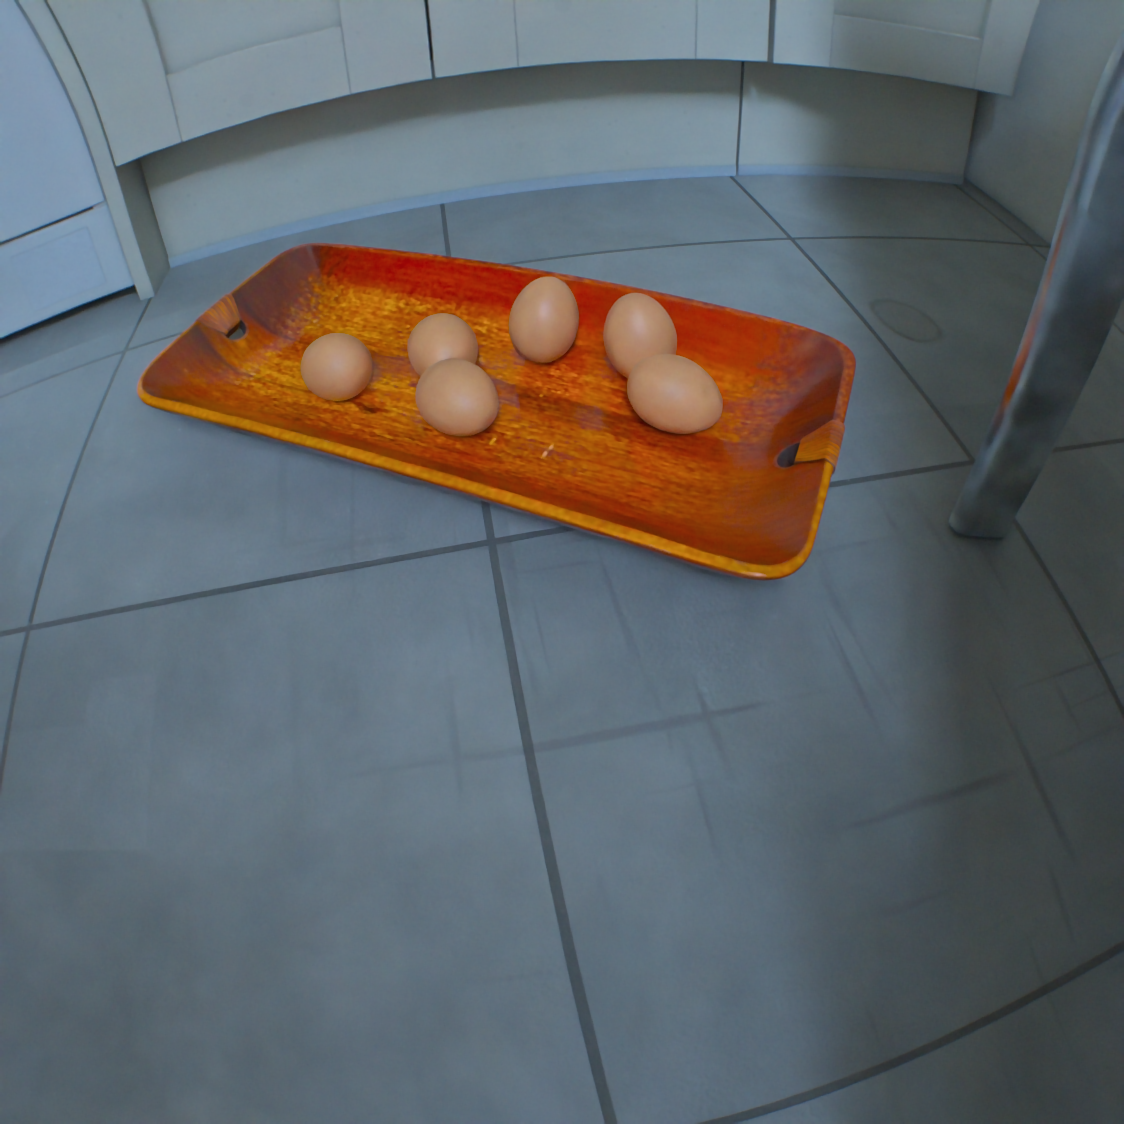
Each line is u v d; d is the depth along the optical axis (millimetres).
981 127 694
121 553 400
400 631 362
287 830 296
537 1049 238
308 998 248
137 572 390
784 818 297
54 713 328
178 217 611
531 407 452
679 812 301
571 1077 230
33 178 477
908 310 543
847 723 324
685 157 693
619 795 307
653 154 685
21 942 246
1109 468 429
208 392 464
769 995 249
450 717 332
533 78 598
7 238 508
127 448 464
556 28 510
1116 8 467
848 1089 218
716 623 361
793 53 553
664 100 638
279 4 437
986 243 640
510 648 355
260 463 444
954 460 432
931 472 425
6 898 258
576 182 694
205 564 393
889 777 305
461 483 362
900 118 676
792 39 540
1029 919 254
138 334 567
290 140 588
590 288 481
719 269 578
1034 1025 222
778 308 539
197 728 327
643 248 602
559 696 338
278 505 420
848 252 604
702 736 323
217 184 599
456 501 417
